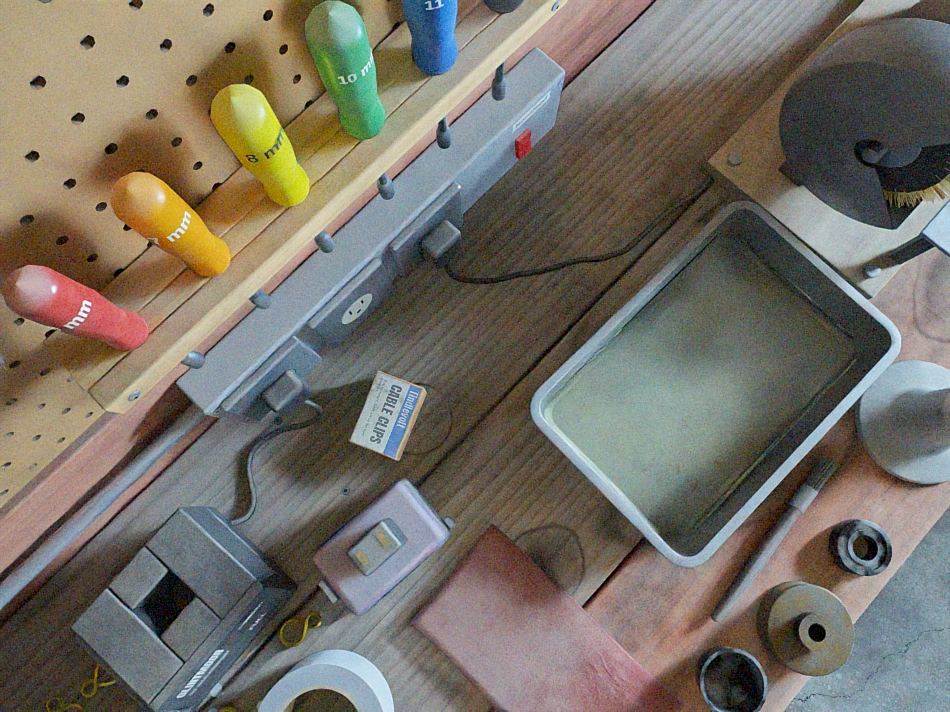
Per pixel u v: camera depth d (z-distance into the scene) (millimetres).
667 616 605
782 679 593
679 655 598
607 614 605
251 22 313
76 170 298
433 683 594
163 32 280
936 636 1440
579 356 594
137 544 621
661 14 734
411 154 554
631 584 610
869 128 533
